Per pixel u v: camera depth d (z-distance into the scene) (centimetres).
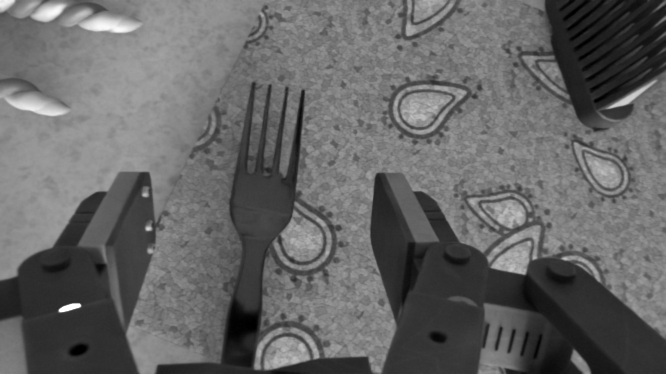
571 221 24.4
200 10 25.1
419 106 24.9
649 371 8.3
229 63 24.7
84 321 7.8
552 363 10.6
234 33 25.1
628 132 25.9
